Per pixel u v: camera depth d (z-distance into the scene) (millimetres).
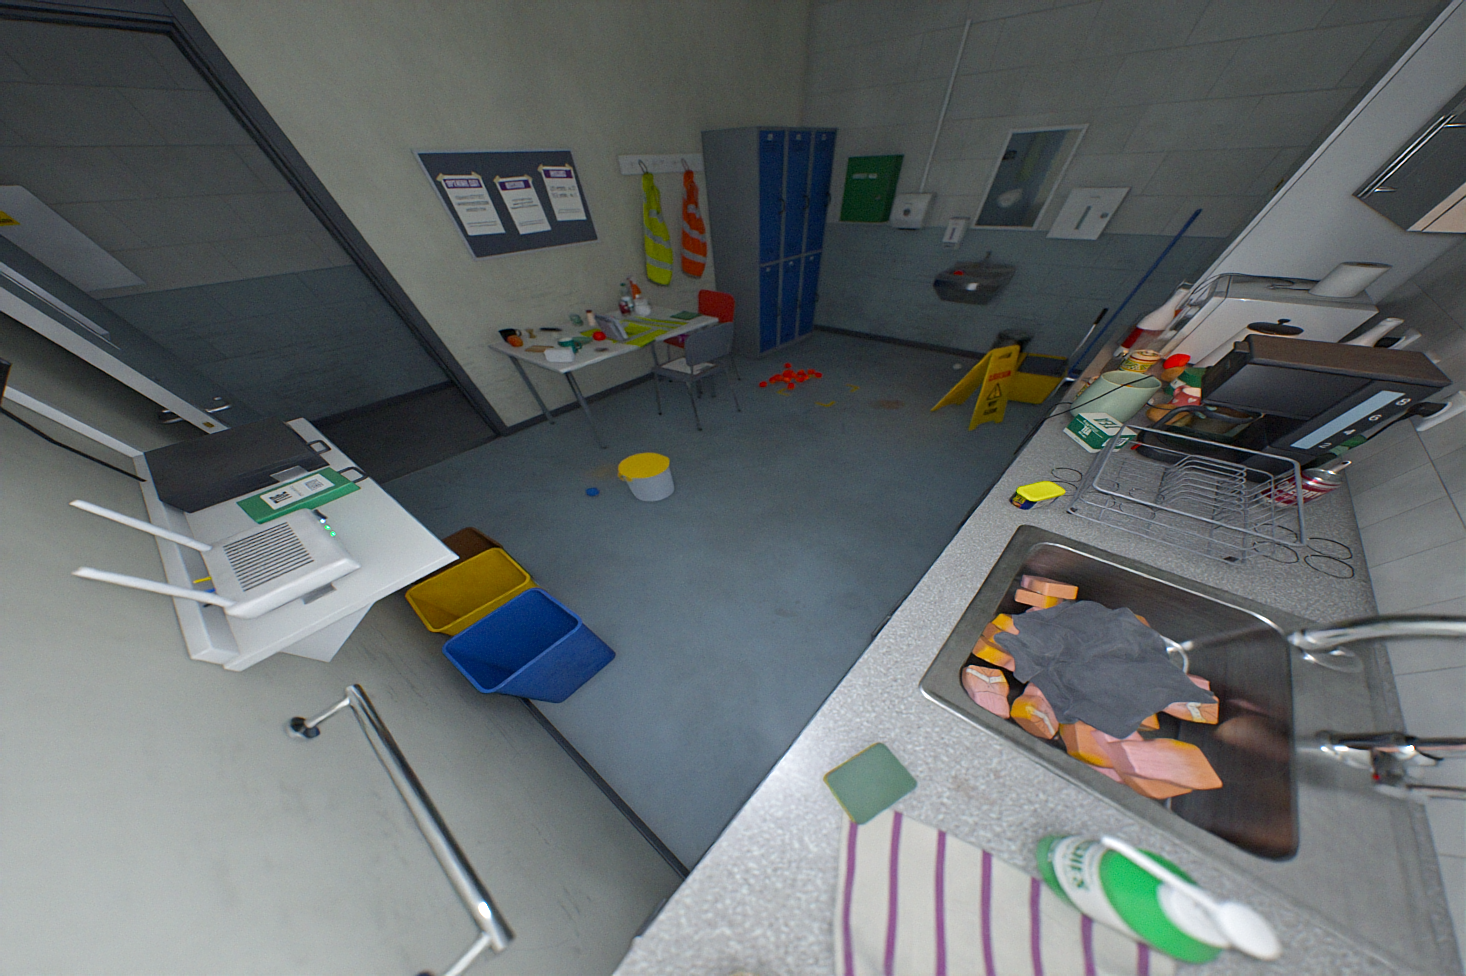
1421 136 913
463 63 1659
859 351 3742
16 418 641
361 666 780
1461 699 506
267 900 330
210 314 2308
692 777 1186
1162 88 2029
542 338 2387
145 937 264
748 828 476
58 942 238
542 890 579
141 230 2006
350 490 793
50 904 248
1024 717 649
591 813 935
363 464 2552
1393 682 577
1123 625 681
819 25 2581
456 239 1969
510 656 1346
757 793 502
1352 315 1135
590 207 2312
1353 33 1678
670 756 1230
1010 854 450
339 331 2736
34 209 1751
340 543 653
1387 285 1314
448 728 808
